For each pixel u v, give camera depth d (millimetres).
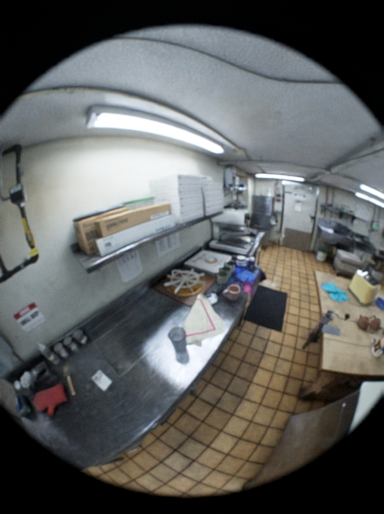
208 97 342
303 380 808
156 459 317
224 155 1466
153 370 567
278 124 478
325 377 495
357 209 1784
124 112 360
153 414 355
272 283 2394
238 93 284
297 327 1453
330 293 836
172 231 795
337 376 366
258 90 231
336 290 815
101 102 247
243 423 622
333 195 2210
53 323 567
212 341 710
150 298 1081
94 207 698
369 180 519
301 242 3378
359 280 646
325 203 2341
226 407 815
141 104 352
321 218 2713
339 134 254
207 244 1871
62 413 212
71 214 592
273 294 2125
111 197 769
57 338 582
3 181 183
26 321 404
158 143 897
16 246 351
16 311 352
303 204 2916
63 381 391
